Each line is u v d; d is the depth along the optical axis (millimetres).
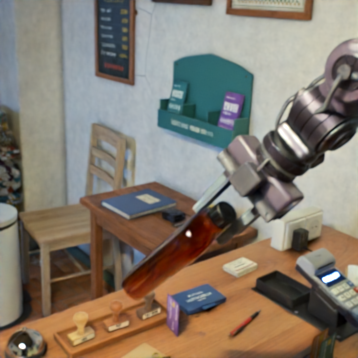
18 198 3244
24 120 3233
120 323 1170
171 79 2441
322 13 1738
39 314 2805
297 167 623
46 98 3283
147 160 2720
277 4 1864
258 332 1193
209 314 1255
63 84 3326
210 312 1263
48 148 3388
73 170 3426
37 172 3388
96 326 1182
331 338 1040
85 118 3172
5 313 2656
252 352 1124
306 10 1761
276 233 1593
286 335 1186
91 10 2898
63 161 3485
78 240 2764
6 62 3224
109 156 2866
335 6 1695
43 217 2919
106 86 2911
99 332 1161
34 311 2833
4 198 3191
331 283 1206
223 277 1428
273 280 1409
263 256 1557
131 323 1198
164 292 1342
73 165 3413
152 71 2547
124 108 2806
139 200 2326
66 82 3288
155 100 2571
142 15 2531
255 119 2062
